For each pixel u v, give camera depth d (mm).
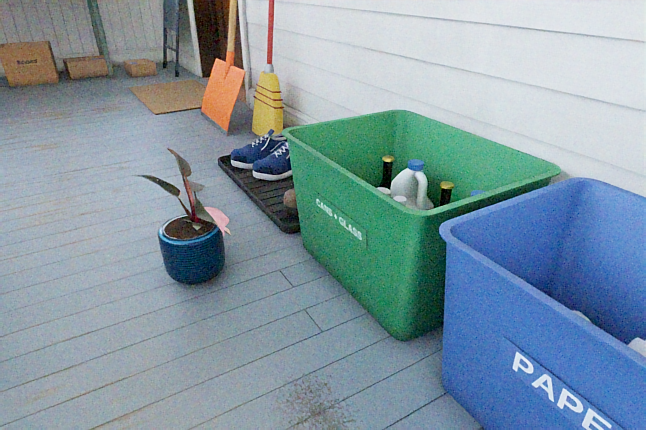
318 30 1662
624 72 791
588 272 845
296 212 1302
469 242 700
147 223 1320
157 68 3526
